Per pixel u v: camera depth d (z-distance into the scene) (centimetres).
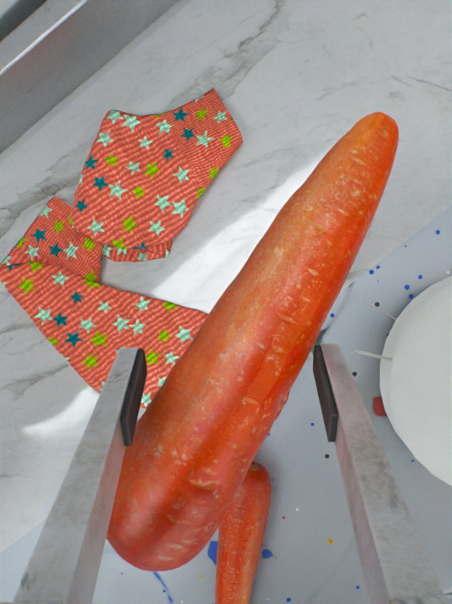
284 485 41.8
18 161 41.9
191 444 14.2
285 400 41.0
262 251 15.2
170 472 14.3
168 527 14.4
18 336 42.7
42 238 41.1
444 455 30.9
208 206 41.1
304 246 14.5
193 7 40.4
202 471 14.3
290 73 40.2
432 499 41.1
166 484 14.3
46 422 42.8
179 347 41.3
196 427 14.3
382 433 41.1
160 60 40.8
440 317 31.2
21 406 42.9
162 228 39.5
